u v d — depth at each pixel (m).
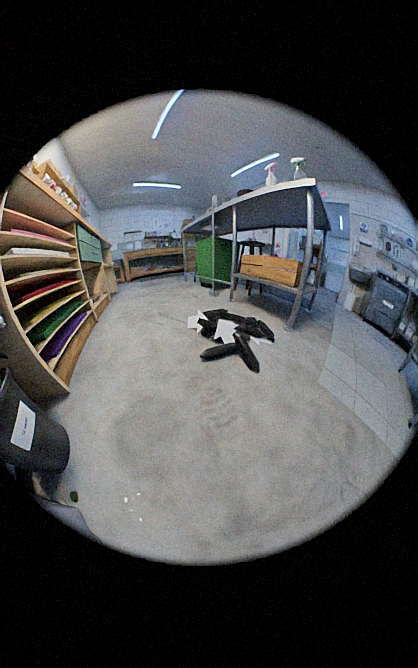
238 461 0.152
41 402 0.144
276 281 0.630
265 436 0.195
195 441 0.205
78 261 0.469
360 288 0.809
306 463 0.090
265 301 1.063
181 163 0.824
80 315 0.553
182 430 0.230
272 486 0.074
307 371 0.346
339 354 0.376
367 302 0.625
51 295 0.423
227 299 1.072
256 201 0.485
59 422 0.135
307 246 0.348
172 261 3.804
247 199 0.484
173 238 3.364
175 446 0.191
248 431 0.216
